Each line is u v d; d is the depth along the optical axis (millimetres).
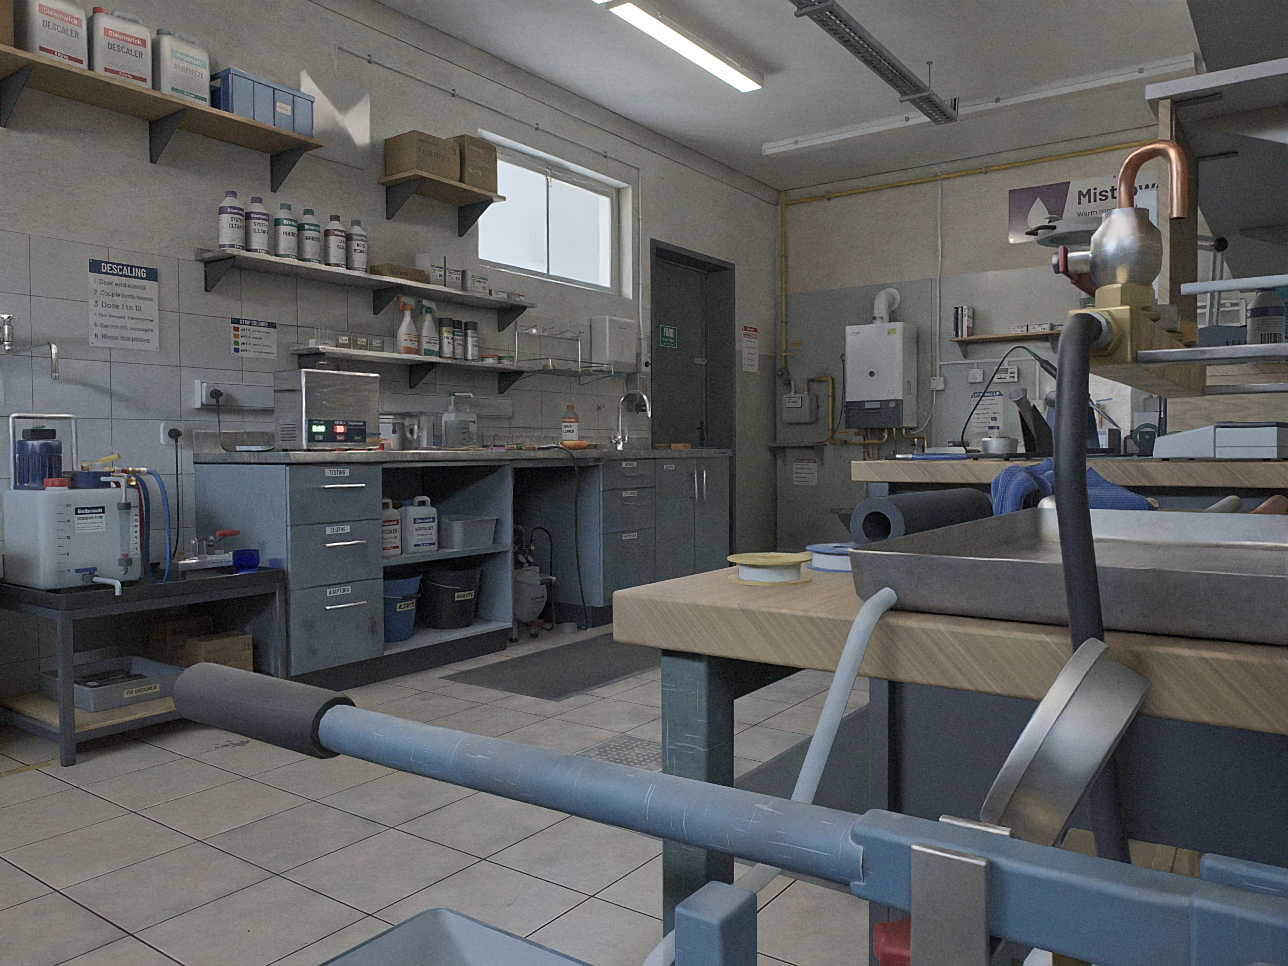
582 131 5418
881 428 6817
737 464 6903
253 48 3742
